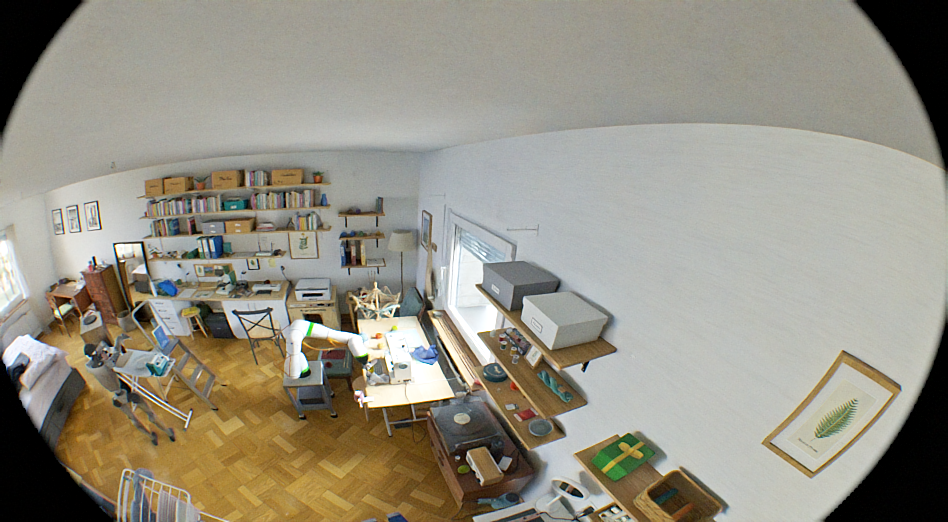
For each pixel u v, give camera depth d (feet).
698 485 1.249
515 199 4.824
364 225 11.952
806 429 0.634
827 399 0.598
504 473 3.864
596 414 2.950
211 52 0.758
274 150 8.107
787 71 0.486
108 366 2.574
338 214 10.804
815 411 0.647
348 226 11.729
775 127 1.145
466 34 0.995
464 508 3.936
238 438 4.937
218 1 0.380
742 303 1.559
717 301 1.777
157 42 0.430
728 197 1.667
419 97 2.266
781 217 1.256
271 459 4.641
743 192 1.535
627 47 0.887
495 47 1.131
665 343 2.228
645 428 2.208
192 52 0.676
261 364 8.602
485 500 3.079
